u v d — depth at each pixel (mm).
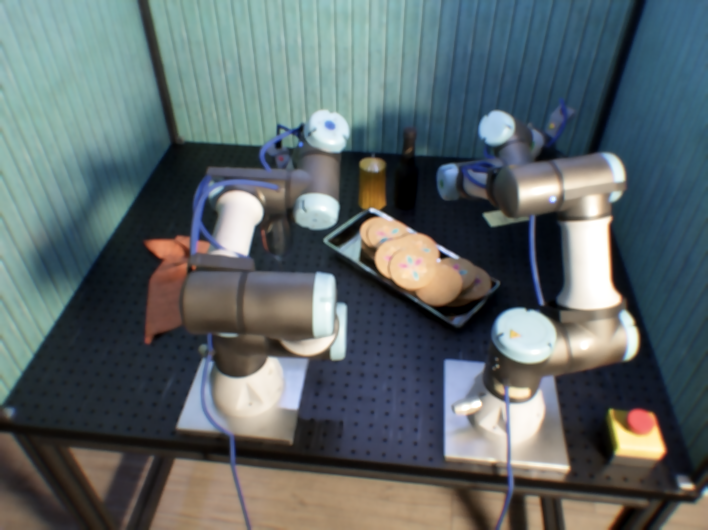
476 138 1573
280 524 1772
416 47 1428
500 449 946
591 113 1491
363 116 1567
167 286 1242
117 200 1389
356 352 1115
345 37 1430
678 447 968
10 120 998
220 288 666
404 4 1364
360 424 1000
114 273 1275
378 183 1395
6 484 1866
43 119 1087
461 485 992
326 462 970
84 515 1252
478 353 1113
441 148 1605
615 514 1795
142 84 1472
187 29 1461
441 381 1066
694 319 974
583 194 836
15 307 1048
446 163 1595
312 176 823
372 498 1832
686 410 978
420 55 1440
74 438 1011
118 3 1326
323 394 1045
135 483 1868
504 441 951
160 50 1506
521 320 876
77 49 1179
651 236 1167
